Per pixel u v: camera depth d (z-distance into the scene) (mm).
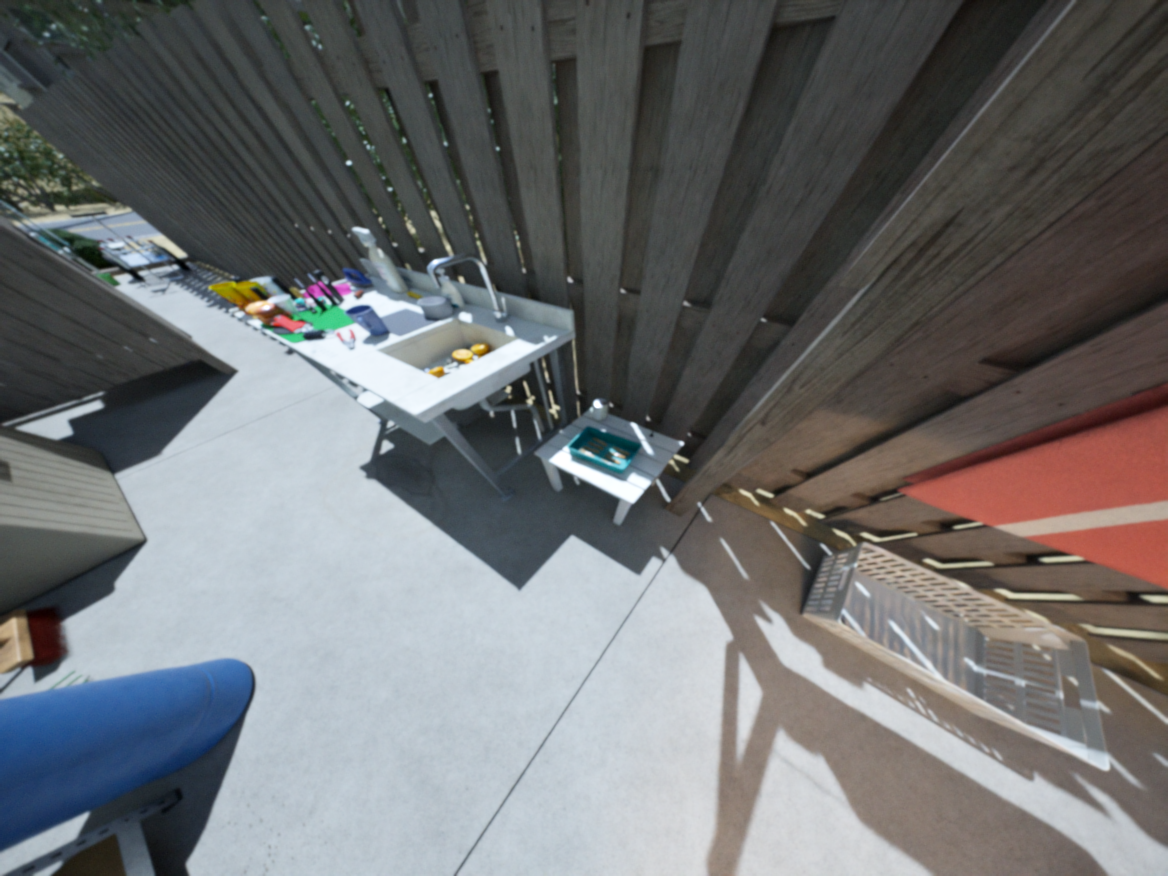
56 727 635
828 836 757
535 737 895
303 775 854
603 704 943
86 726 666
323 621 1127
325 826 789
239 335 2842
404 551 1310
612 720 916
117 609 1176
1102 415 300
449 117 760
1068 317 514
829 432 906
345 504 1488
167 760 783
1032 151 245
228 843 775
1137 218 387
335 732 915
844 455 1006
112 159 2690
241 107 1162
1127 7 122
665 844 755
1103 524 346
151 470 1680
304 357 1374
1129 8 122
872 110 428
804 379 512
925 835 754
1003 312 517
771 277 661
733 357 876
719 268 749
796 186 529
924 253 322
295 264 2302
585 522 1384
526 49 576
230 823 797
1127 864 717
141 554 1333
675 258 739
